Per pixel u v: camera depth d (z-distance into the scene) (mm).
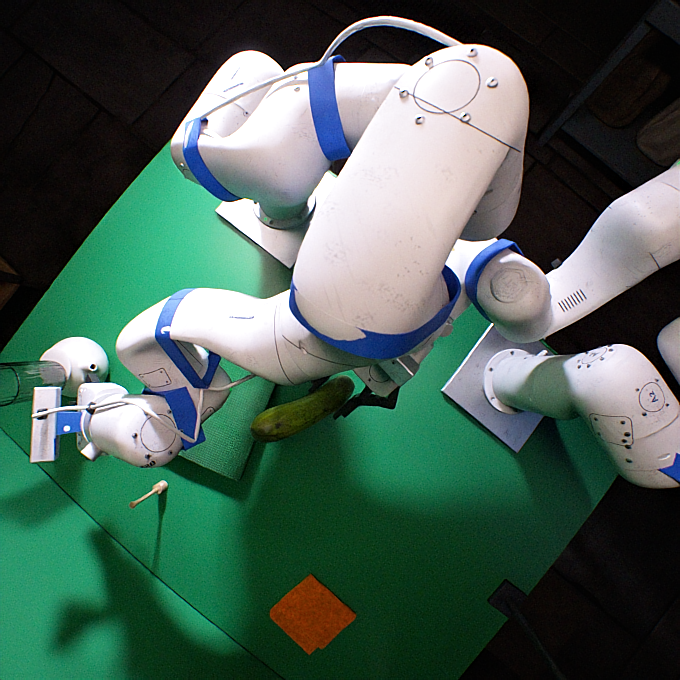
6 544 467
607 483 600
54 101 1542
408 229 160
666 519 1370
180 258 639
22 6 1579
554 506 599
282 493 609
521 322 314
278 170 279
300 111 270
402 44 1532
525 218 1466
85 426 345
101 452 348
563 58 1517
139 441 288
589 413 332
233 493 610
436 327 223
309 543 603
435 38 178
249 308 291
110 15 1569
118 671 432
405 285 166
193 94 1530
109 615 482
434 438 612
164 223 644
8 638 388
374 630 589
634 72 1110
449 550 598
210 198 645
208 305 286
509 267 316
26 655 387
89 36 1564
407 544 600
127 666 443
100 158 1517
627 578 1356
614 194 1469
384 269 166
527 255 1455
